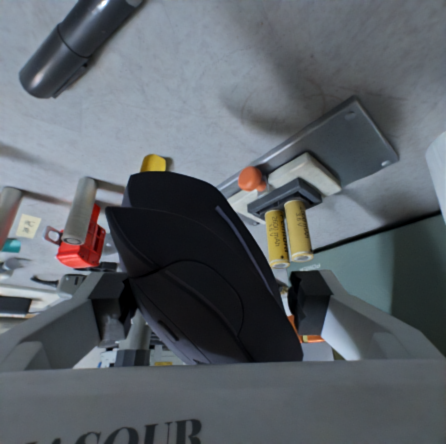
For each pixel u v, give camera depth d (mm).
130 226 67
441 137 217
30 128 206
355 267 358
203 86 177
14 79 172
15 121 200
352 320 80
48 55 144
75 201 245
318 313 89
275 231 246
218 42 153
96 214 298
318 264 400
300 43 154
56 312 75
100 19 129
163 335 89
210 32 148
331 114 192
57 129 207
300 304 91
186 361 101
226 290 74
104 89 178
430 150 227
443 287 285
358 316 78
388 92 183
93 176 258
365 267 349
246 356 77
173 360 837
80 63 149
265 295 84
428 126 211
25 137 213
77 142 219
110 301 83
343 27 148
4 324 3252
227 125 206
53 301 689
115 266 465
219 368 52
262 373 51
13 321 3327
